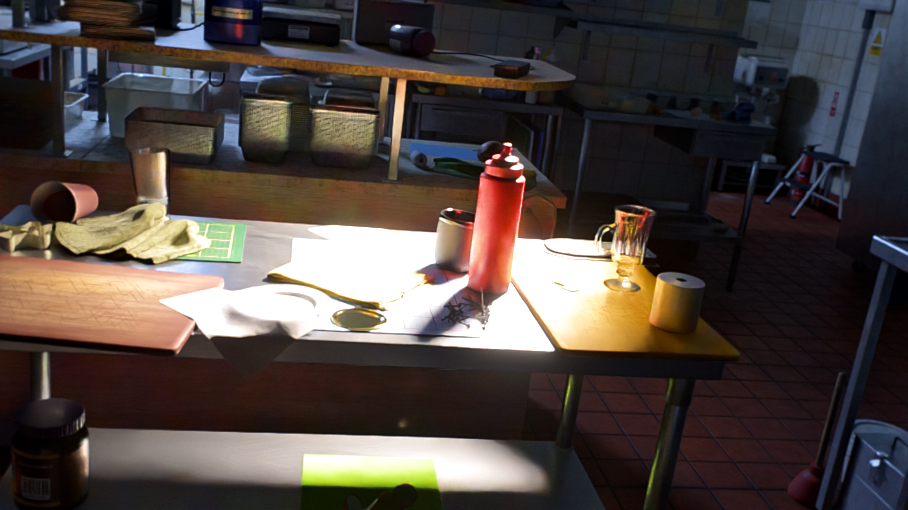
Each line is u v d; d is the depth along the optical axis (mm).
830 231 6355
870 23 6554
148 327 1264
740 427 3235
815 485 2762
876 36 6506
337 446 1972
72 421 1607
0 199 2366
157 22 2615
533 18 4742
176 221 1659
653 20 4838
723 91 5021
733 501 2747
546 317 1482
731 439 3138
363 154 2575
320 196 2488
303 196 2481
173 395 2609
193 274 1486
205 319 1326
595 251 1888
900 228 4831
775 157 7791
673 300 1469
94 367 2548
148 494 1723
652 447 3017
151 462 1829
